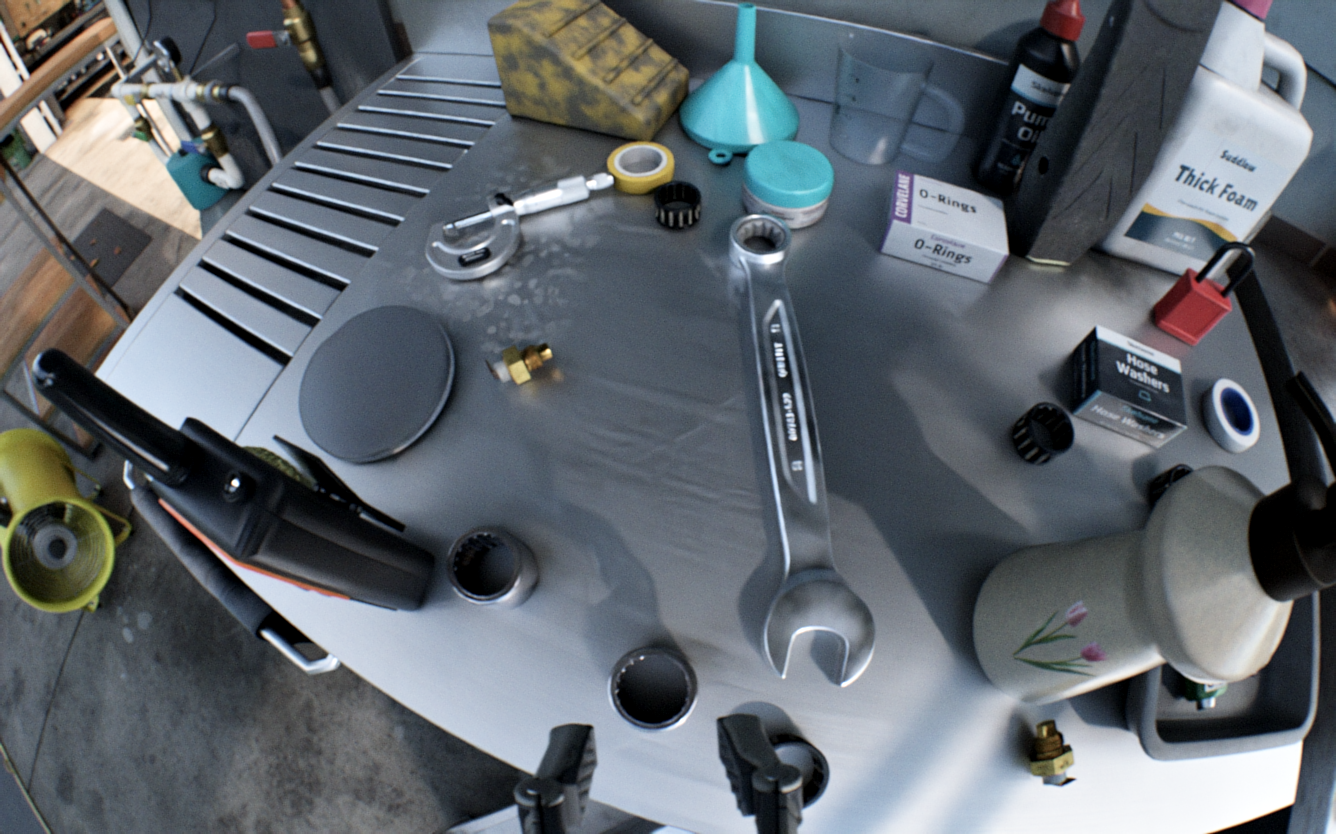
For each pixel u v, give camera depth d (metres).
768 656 0.169
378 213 0.354
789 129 0.390
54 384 0.065
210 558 0.231
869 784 0.140
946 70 0.377
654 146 0.374
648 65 0.401
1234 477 0.094
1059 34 0.266
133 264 1.504
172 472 0.101
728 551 0.210
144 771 0.437
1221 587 0.073
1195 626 0.073
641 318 0.290
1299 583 0.054
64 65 0.655
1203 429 0.227
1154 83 0.205
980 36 0.359
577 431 0.246
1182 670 0.073
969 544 0.205
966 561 0.200
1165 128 0.219
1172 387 0.219
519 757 0.149
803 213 0.323
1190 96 0.213
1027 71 0.291
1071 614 0.124
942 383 0.261
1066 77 0.278
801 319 0.290
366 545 0.150
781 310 0.280
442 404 0.249
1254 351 0.260
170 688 0.613
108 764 0.396
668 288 0.303
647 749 0.155
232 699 0.649
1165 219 0.276
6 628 0.472
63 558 0.585
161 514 0.238
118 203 1.811
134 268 1.488
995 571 0.181
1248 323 0.317
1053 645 0.127
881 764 0.146
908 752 0.148
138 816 0.340
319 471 0.153
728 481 0.231
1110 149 0.240
